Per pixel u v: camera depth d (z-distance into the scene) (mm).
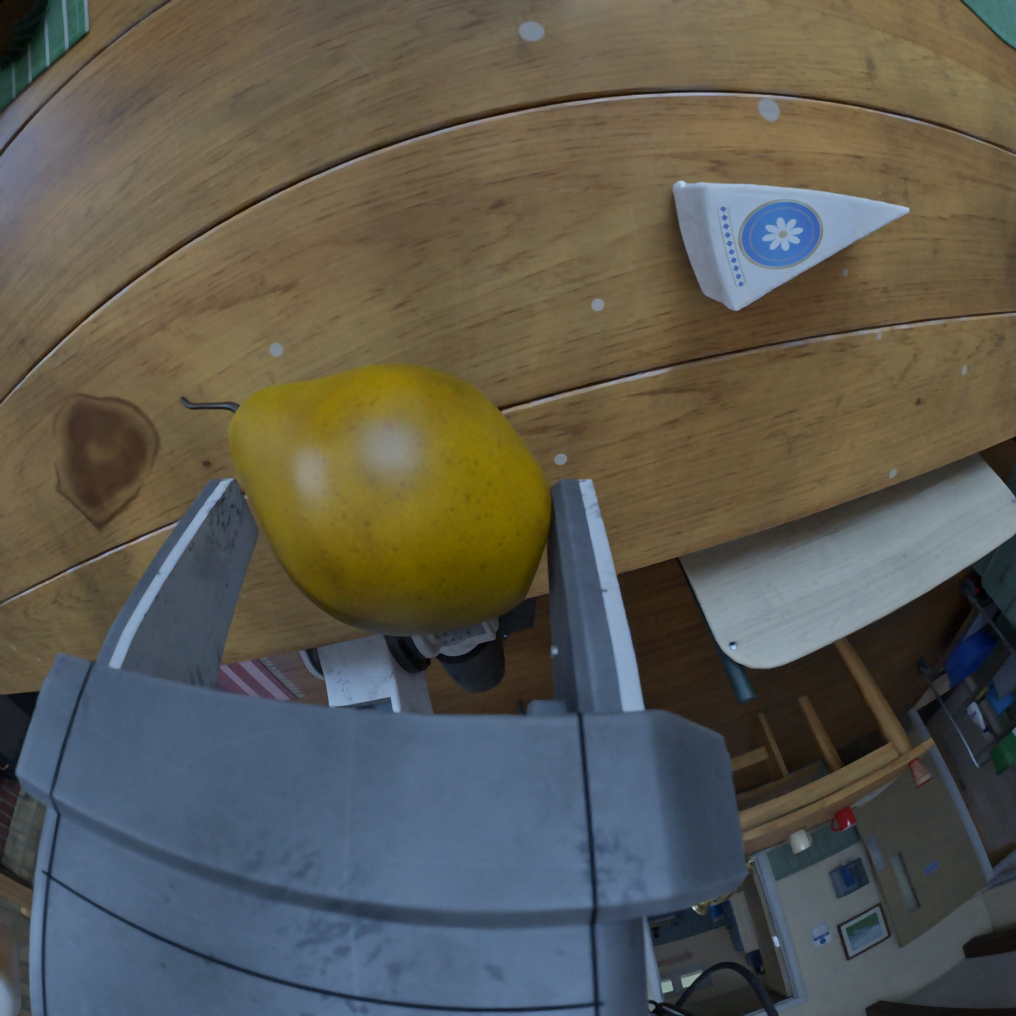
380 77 132
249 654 334
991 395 258
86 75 81
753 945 2853
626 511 287
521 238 187
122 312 170
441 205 174
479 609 97
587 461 262
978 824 2521
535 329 214
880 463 288
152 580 74
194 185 144
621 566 315
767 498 295
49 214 122
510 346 218
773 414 255
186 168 137
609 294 206
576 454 259
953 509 376
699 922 4750
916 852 2123
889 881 2055
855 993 1513
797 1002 1679
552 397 238
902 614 1929
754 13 112
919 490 408
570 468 264
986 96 103
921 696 3007
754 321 219
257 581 288
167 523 252
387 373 89
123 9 63
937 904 1672
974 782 2764
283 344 201
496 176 168
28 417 186
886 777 1254
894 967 1520
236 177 148
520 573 96
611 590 79
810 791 1323
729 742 2447
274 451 86
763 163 166
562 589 85
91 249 145
